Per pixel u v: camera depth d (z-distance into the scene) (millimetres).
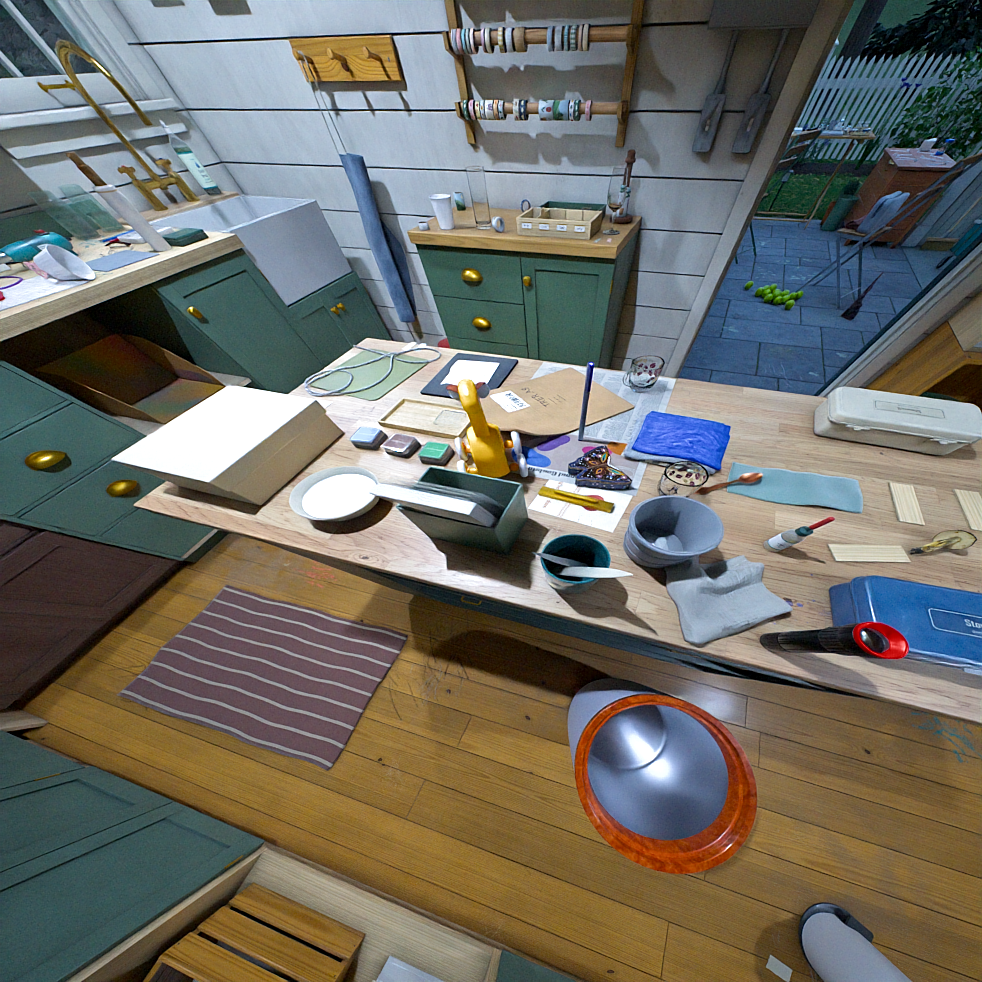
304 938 684
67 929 544
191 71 1092
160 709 1055
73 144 1010
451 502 265
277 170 1298
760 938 772
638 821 562
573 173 1087
